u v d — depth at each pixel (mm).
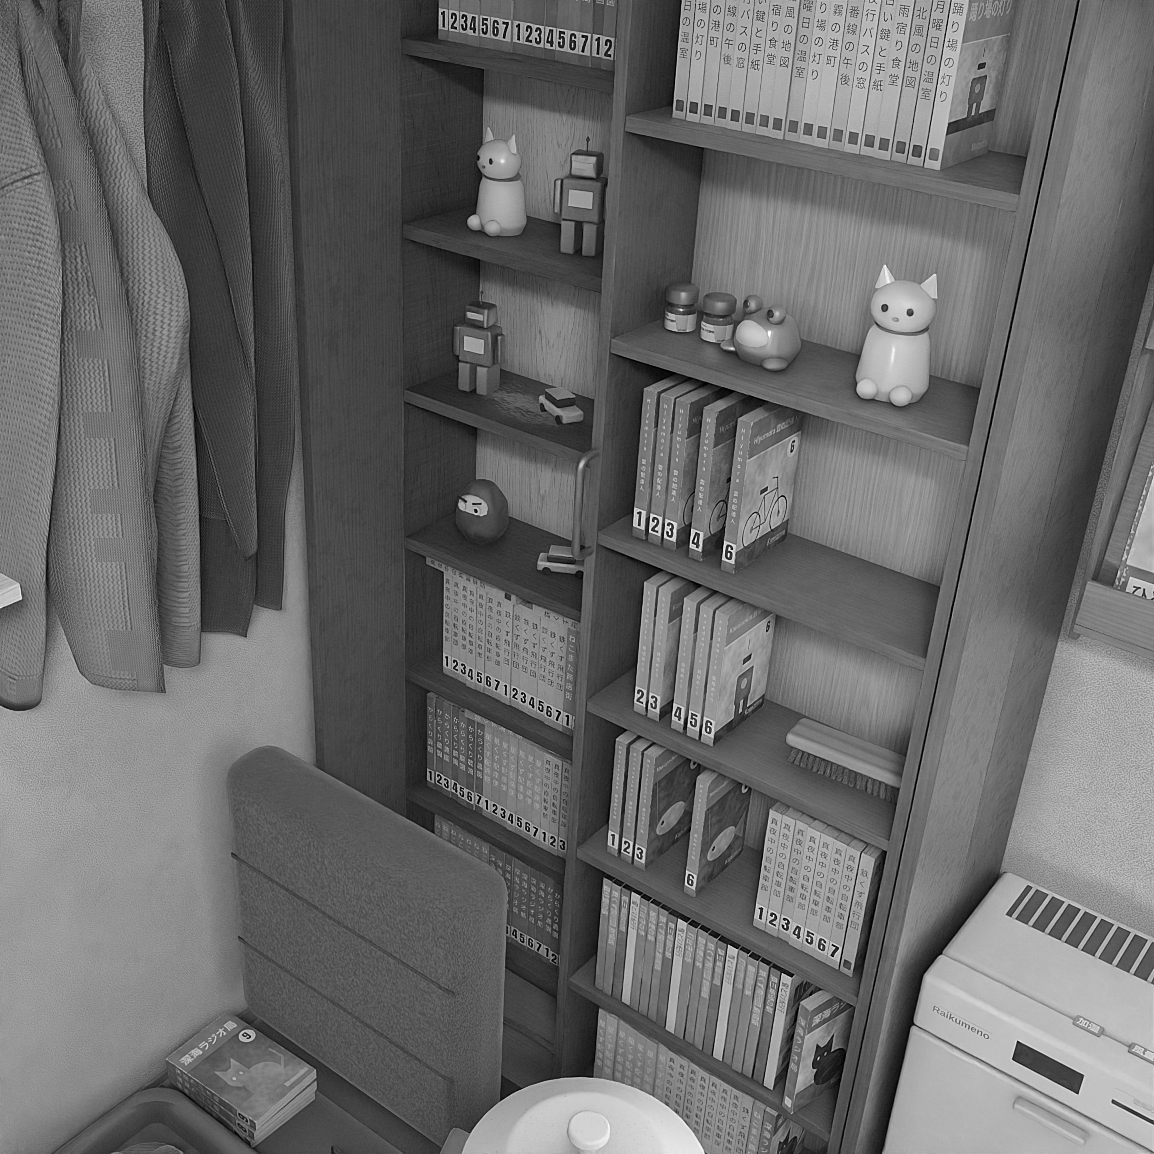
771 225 1486
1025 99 1284
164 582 1597
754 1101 1822
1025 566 1426
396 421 1942
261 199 1533
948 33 1185
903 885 1494
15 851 1689
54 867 1748
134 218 1361
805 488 1579
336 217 1726
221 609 1751
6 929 1718
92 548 1460
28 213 1286
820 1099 1761
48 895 1755
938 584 1520
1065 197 1149
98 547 1461
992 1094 1596
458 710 2158
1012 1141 1603
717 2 1304
